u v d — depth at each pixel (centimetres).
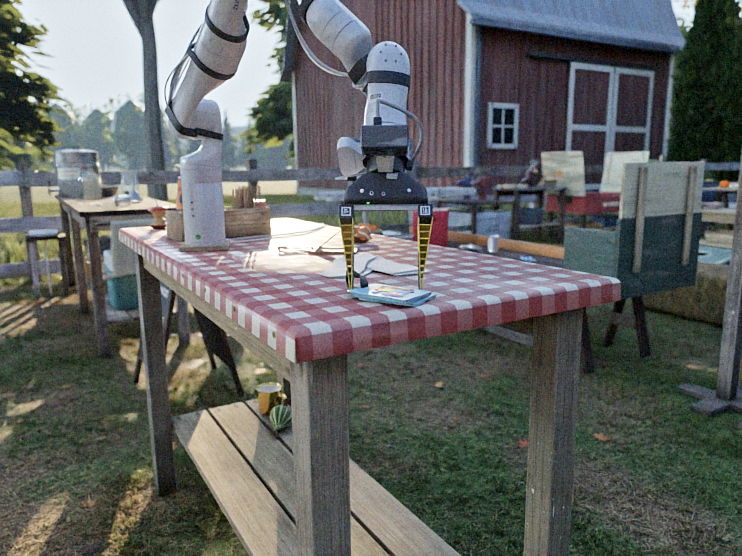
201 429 189.9
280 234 160.6
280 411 187.8
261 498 150.0
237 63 116.9
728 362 260.4
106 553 166.5
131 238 165.2
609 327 346.6
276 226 186.8
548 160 831.2
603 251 281.0
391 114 91.1
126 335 381.3
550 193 845.1
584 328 307.1
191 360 332.3
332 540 80.1
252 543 132.1
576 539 170.3
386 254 125.5
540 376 102.3
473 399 274.2
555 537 105.9
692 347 344.6
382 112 91.2
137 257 180.6
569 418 102.6
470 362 325.1
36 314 442.3
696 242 306.0
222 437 184.1
